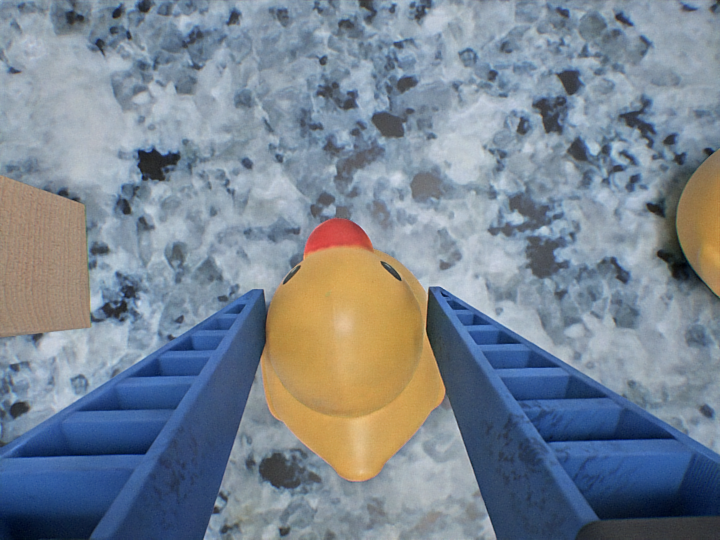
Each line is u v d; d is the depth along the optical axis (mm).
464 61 194
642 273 182
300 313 116
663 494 64
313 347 113
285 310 121
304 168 194
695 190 160
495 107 191
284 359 120
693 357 178
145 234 196
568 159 187
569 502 52
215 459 85
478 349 93
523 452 65
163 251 195
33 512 60
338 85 196
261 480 184
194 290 193
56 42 207
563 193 186
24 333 176
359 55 197
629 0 192
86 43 206
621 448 62
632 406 72
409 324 124
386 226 190
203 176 197
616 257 183
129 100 202
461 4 196
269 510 183
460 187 189
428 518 179
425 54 195
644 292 181
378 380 118
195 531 73
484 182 189
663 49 189
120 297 194
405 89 194
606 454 61
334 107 196
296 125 196
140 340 192
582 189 186
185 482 69
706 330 178
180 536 67
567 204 186
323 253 134
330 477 182
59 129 203
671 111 186
